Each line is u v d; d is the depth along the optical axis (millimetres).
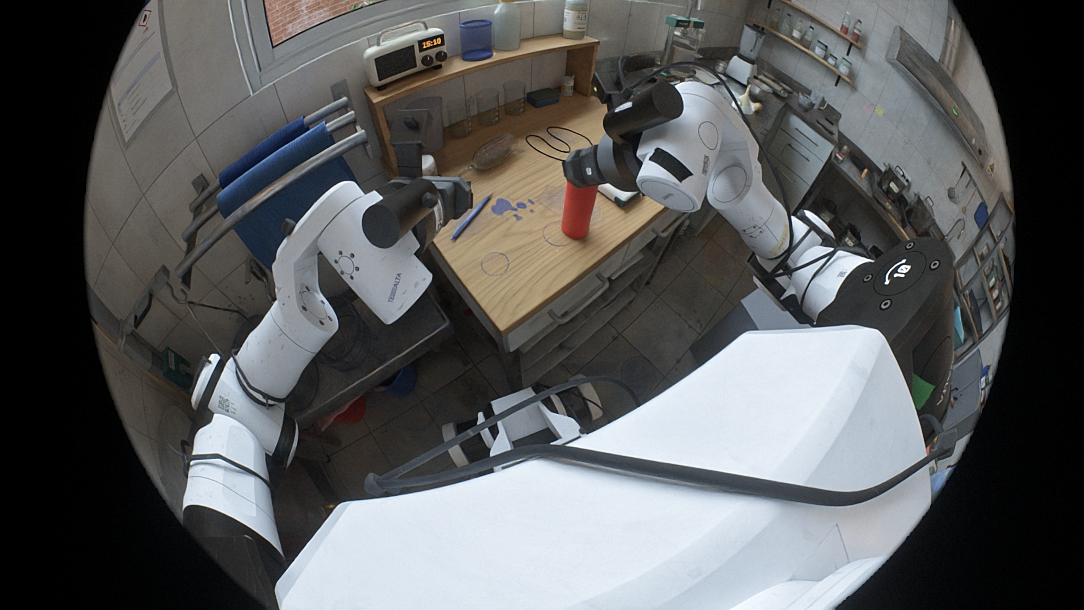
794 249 310
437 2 599
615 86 362
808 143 1450
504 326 500
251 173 351
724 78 1392
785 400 61
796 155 1570
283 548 220
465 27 609
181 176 298
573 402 963
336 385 784
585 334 1219
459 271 560
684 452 62
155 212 242
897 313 77
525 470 72
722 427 65
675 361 1304
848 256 202
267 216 406
